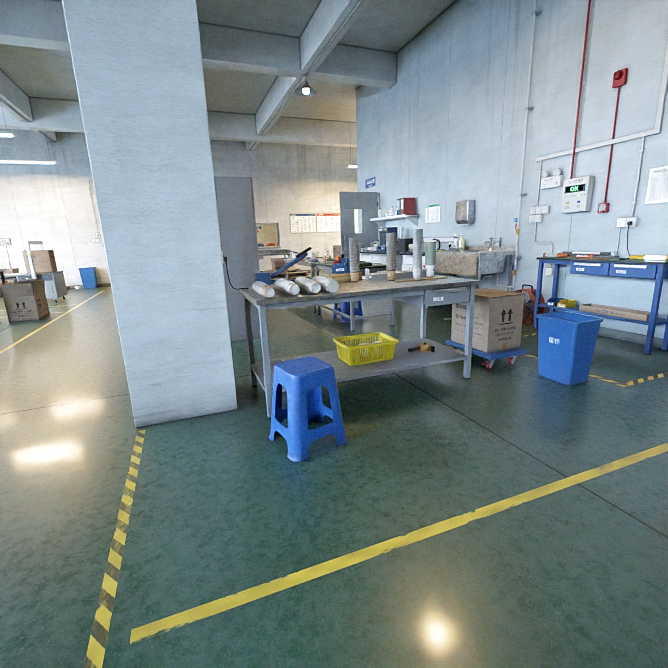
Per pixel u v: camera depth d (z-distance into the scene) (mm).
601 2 3813
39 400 2986
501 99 5072
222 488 1831
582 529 1498
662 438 2120
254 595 1270
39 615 1229
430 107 6435
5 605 1268
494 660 1051
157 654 1099
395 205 7817
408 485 1802
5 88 7352
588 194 4093
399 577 1317
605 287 4105
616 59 3749
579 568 1326
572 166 4248
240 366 3622
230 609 1225
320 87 8650
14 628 1190
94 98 2043
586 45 3994
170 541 1516
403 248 7054
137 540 1527
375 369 2807
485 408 2564
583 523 1528
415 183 7086
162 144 2199
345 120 11137
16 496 1829
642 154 3635
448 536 1488
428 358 3013
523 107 4778
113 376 3476
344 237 8259
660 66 3428
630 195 3776
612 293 4045
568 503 1643
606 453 1999
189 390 2544
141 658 1090
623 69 3668
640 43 3548
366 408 2631
